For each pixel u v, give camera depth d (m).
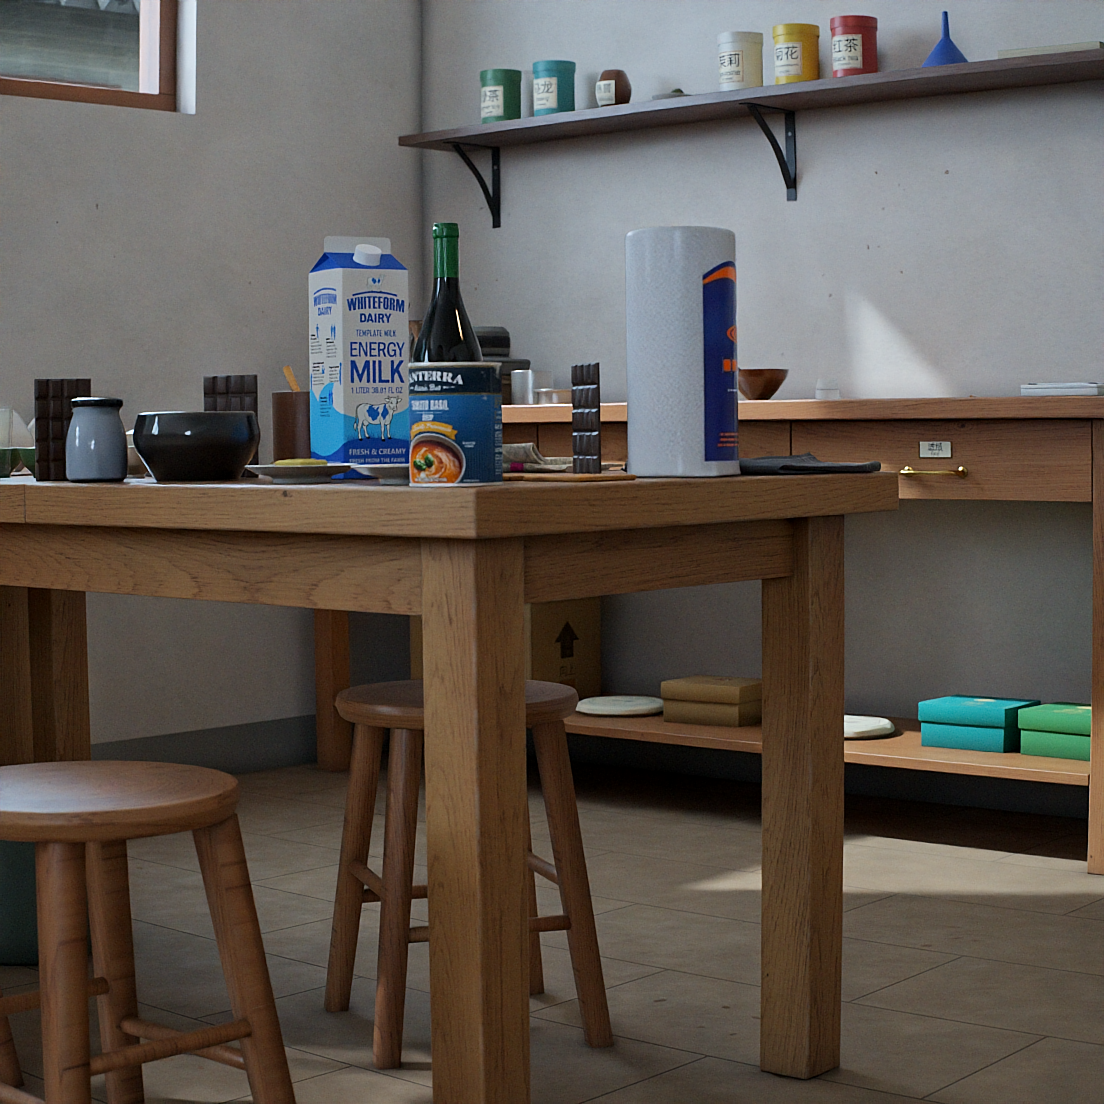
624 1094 2.359
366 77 4.907
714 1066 2.460
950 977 2.836
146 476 2.846
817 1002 2.399
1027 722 3.687
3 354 4.181
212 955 3.019
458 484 1.941
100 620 4.384
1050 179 3.953
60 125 4.262
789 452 3.843
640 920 3.231
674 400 2.179
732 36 4.253
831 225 4.294
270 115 4.691
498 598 1.980
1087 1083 2.330
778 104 4.246
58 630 3.330
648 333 2.187
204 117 4.549
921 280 4.160
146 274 4.448
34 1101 1.812
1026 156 3.985
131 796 1.871
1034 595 4.026
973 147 4.062
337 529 2.007
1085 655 3.957
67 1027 1.780
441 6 4.991
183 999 2.773
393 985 2.475
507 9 4.851
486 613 1.968
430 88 5.027
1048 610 4.007
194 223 4.540
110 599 4.403
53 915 1.789
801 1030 2.394
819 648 2.377
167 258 4.488
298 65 4.747
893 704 4.252
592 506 2.007
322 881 3.537
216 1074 2.436
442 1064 2.015
